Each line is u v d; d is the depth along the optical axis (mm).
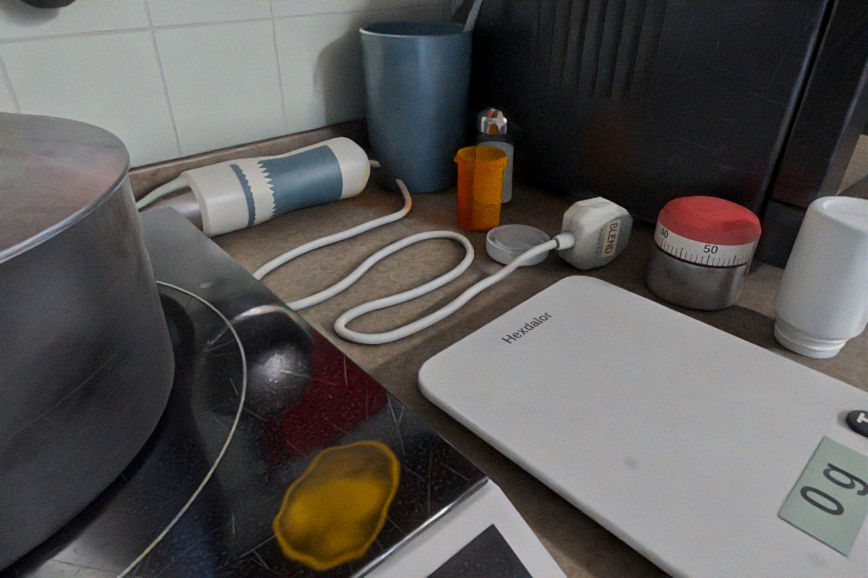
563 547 230
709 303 371
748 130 382
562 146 503
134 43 424
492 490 184
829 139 348
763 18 353
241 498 175
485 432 259
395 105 503
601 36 439
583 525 238
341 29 533
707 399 278
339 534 165
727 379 291
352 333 343
